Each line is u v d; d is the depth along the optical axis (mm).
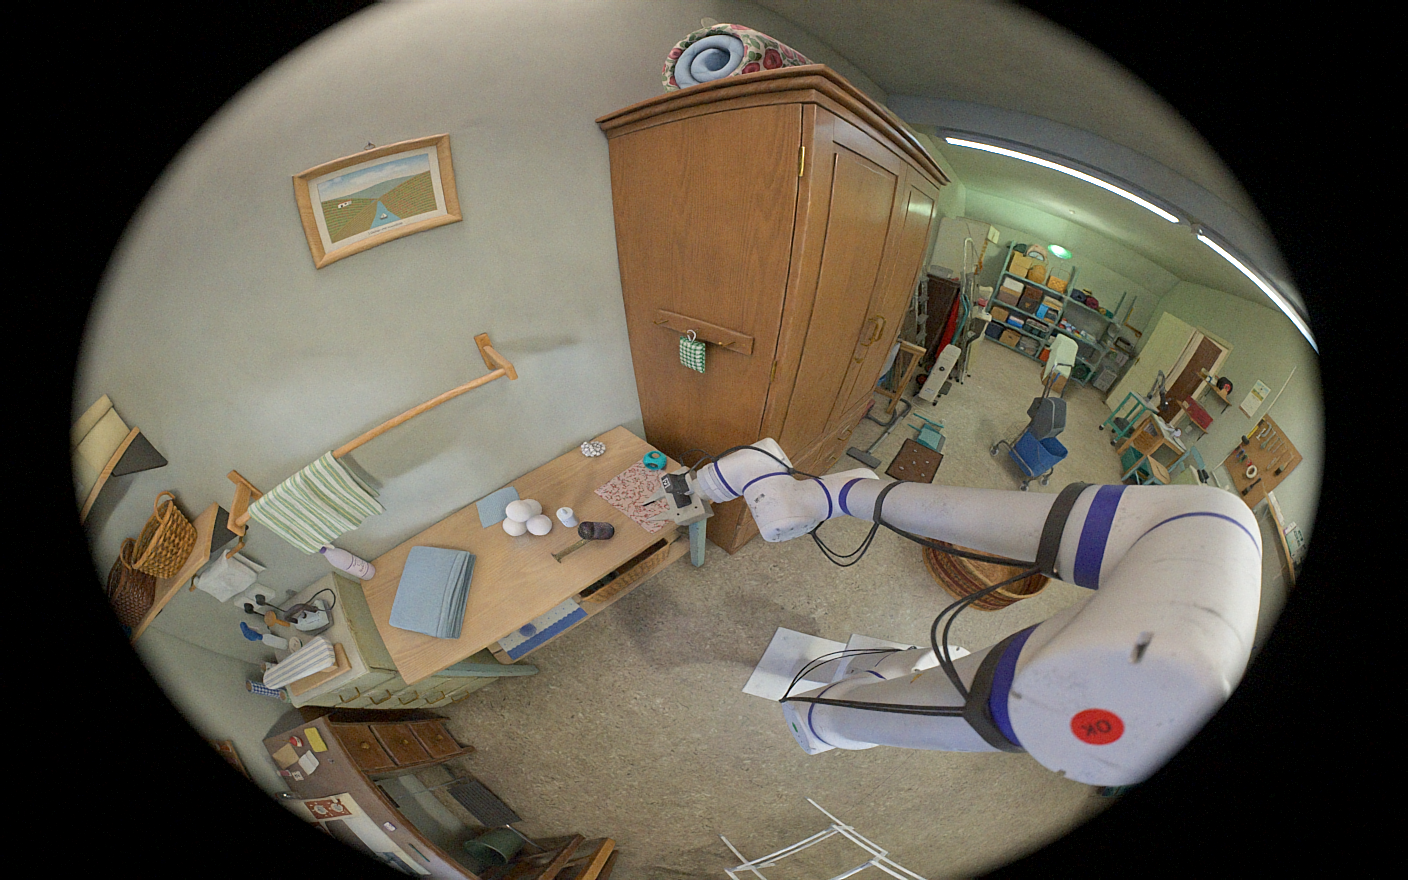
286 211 166
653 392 1072
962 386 2838
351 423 512
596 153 501
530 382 830
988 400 2656
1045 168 898
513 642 966
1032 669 63
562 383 909
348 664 352
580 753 701
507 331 694
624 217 643
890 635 1144
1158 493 94
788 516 524
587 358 917
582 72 285
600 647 1154
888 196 527
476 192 418
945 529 311
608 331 908
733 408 842
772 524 529
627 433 1151
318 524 399
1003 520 236
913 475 1923
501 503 898
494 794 397
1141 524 95
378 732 329
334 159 160
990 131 611
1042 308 3080
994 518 248
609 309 860
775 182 386
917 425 2337
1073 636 55
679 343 824
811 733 303
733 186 434
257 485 344
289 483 329
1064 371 2725
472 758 554
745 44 180
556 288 710
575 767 632
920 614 1206
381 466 617
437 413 677
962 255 2658
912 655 430
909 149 422
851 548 1554
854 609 1280
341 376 449
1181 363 1228
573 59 240
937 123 765
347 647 396
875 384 1498
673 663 1108
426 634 527
